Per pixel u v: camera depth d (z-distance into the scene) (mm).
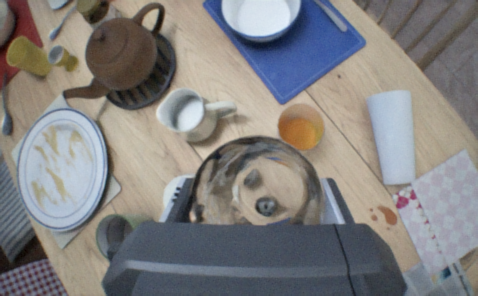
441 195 488
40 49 651
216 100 598
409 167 460
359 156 534
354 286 90
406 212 498
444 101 519
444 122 513
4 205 918
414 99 531
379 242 110
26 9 749
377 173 522
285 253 103
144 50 526
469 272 456
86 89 543
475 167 480
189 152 590
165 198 509
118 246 123
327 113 557
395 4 1338
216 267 98
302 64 574
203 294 91
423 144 515
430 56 713
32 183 624
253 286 93
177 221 140
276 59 585
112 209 598
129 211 591
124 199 597
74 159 622
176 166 590
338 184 532
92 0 583
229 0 578
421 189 499
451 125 510
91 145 604
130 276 102
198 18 638
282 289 92
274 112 574
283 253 103
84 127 613
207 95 603
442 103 520
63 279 592
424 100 527
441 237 475
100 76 519
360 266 95
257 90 587
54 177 625
